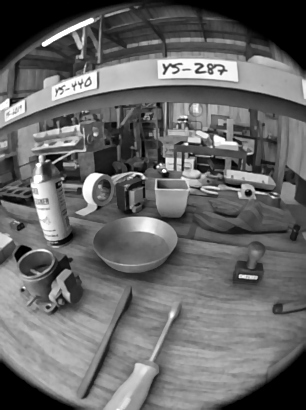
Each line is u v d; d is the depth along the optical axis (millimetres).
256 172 4307
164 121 4822
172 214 515
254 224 437
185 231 468
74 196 699
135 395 112
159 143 5152
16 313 214
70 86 168
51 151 829
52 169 331
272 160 4163
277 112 229
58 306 220
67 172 1051
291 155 605
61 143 778
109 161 886
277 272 283
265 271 292
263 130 3948
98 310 245
